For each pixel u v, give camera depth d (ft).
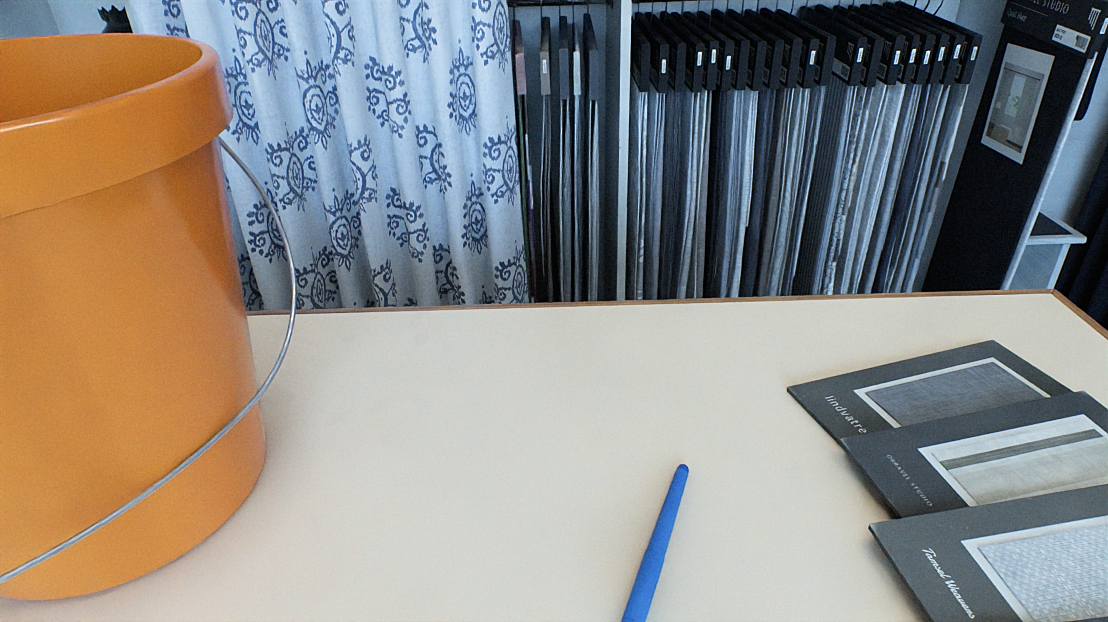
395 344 2.071
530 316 2.180
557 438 1.694
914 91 4.563
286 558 1.414
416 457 1.654
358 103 4.098
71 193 0.956
